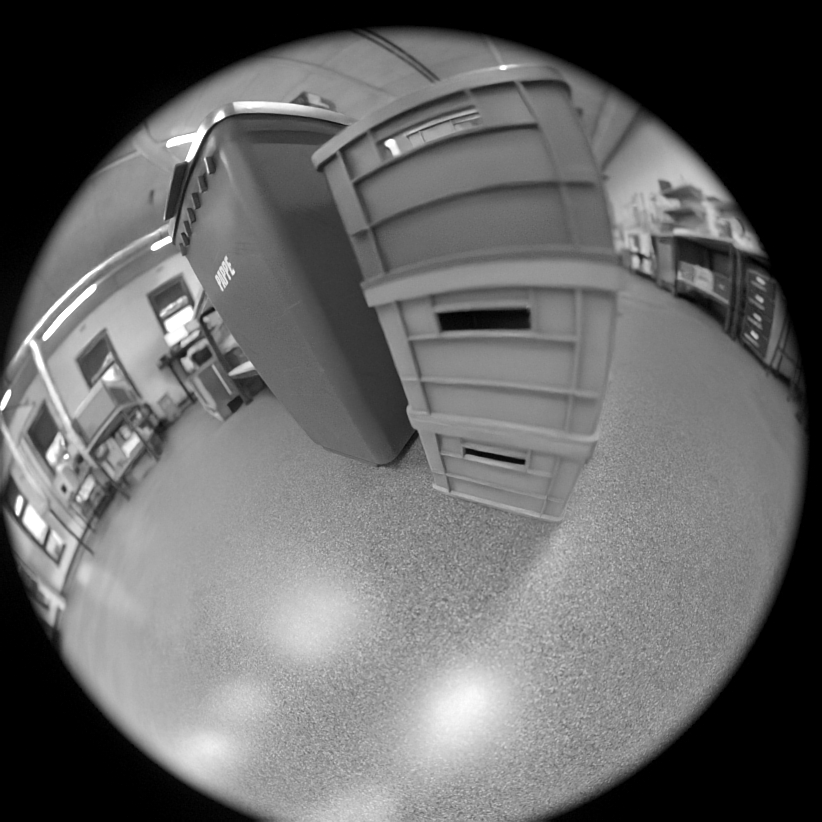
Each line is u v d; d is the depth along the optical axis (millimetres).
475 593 332
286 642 320
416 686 229
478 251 164
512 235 137
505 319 518
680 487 262
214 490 826
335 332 360
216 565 508
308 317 322
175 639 291
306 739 142
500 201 118
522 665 209
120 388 1526
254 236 213
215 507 730
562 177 70
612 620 191
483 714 162
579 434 234
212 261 285
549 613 257
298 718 181
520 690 176
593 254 104
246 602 403
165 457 1687
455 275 187
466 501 480
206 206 169
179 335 3136
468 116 166
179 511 801
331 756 114
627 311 999
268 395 1525
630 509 309
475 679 216
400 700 212
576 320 158
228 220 194
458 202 135
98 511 1779
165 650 247
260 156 119
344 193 162
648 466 344
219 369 1403
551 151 55
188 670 218
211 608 391
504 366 239
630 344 705
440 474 467
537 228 120
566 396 216
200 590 440
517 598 299
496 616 289
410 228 175
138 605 371
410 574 395
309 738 145
